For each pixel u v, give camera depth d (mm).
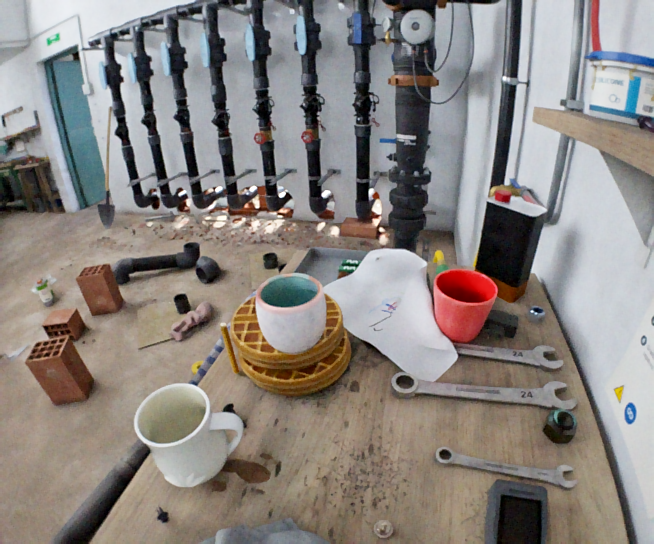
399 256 669
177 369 1617
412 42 1209
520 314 613
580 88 536
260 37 2225
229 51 2575
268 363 455
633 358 355
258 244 2839
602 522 273
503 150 976
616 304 417
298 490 354
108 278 1978
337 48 2385
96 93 3064
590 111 304
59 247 3069
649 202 324
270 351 457
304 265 786
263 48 2272
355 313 617
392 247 2699
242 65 2620
